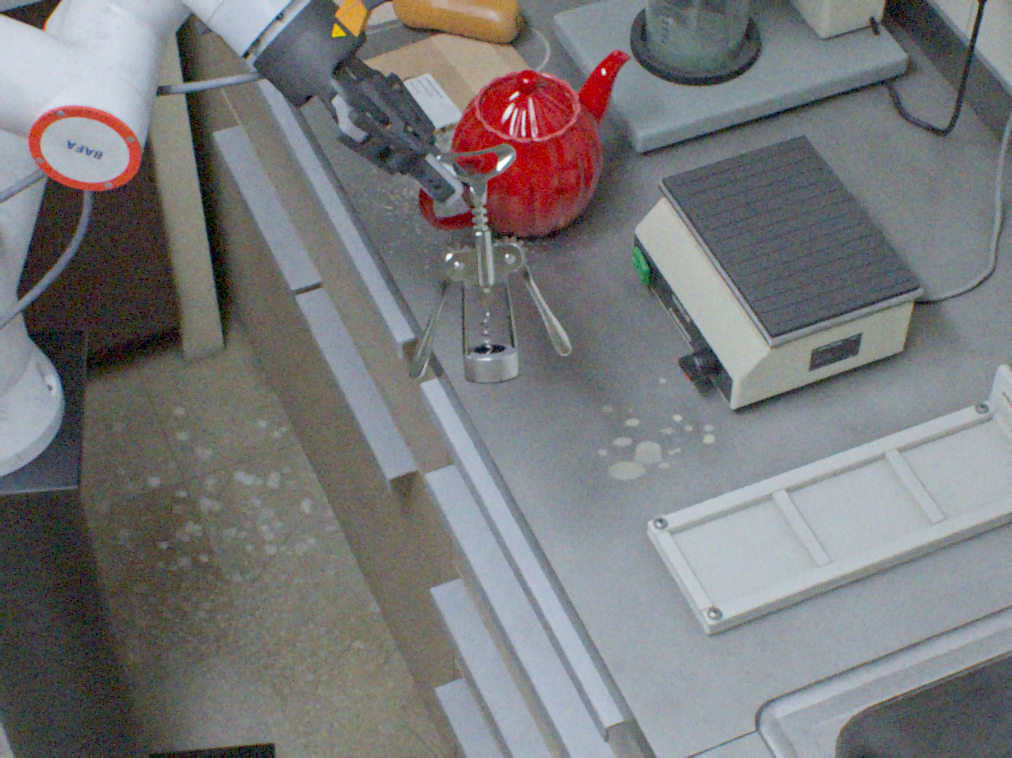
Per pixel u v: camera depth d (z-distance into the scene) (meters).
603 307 1.823
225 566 2.731
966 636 1.595
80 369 1.763
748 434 1.730
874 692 1.563
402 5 2.032
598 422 1.736
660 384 1.765
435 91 2.001
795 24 2.028
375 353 2.109
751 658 1.584
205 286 2.867
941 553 1.651
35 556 1.794
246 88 2.312
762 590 1.604
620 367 1.777
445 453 1.954
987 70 1.949
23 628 1.864
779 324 1.678
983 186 1.929
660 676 1.573
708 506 1.657
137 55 1.454
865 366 1.781
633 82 1.968
